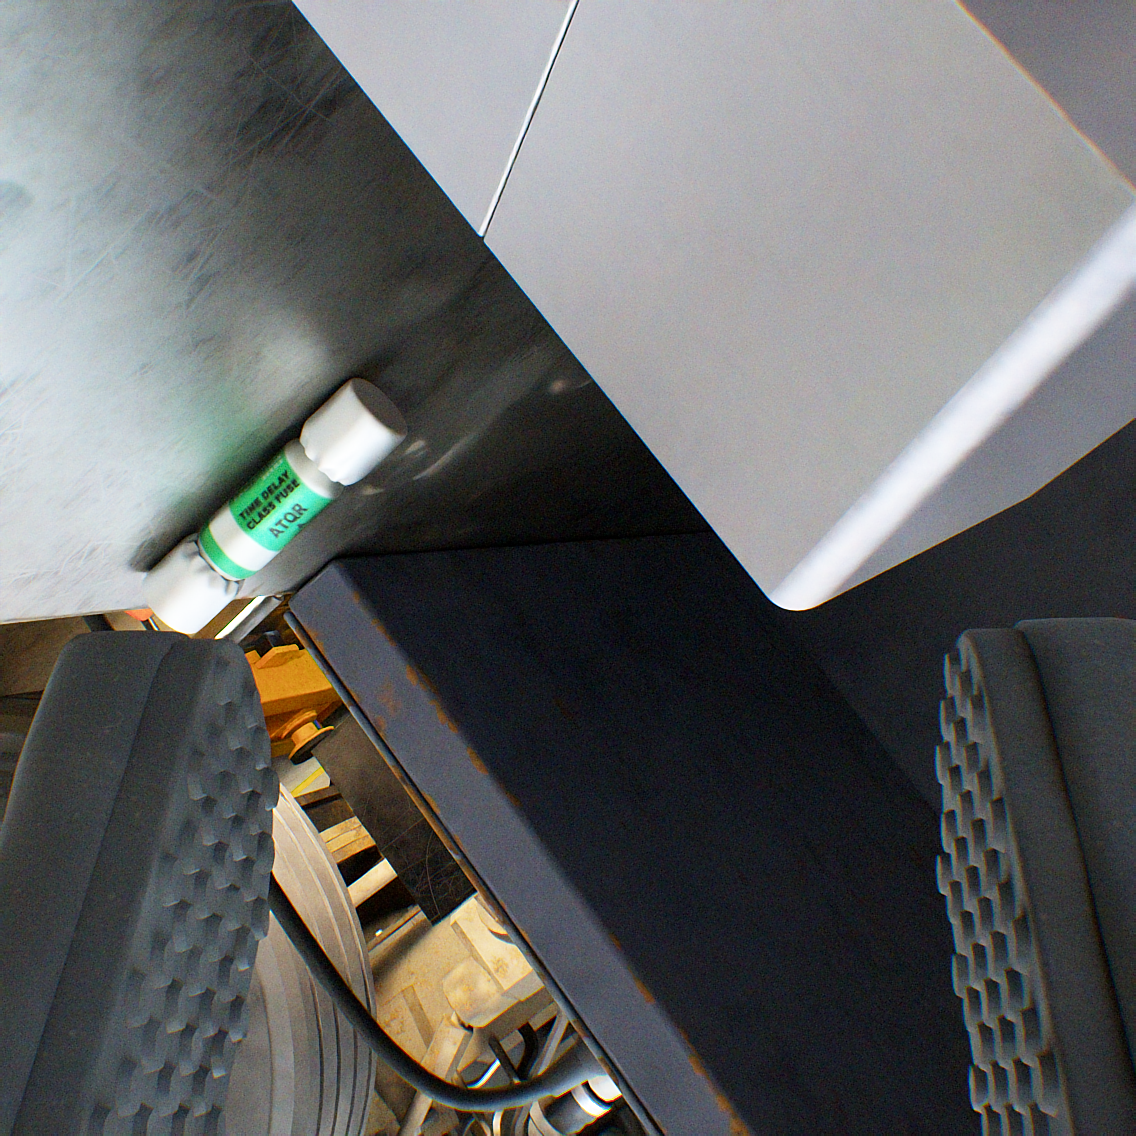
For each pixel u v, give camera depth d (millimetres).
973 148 123
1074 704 103
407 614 380
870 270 137
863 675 607
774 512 162
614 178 158
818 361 147
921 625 598
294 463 294
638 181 156
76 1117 90
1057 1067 87
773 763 500
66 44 174
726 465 165
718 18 138
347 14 182
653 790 418
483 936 3001
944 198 127
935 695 597
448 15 167
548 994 3134
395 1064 588
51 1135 89
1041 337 127
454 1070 3090
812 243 141
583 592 477
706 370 161
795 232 142
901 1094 406
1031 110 118
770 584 168
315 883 2701
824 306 143
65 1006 96
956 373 135
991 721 104
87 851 104
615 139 155
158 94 191
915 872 532
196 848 109
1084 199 117
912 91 125
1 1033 94
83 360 232
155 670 116
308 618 375
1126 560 571
